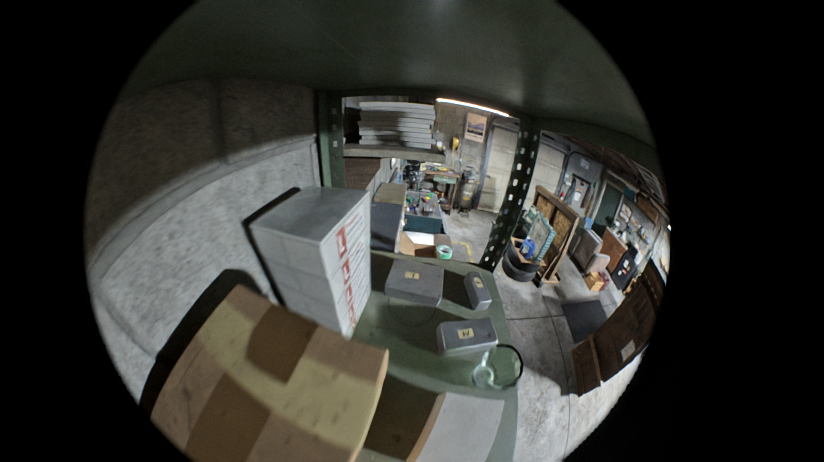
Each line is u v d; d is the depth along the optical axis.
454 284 0.398
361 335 0.297
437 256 1.197
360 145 0.439
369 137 0.451
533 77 0.079
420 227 1.639
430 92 0.266
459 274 0.425
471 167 3.463
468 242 2.909
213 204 0.145
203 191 0.128
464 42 0.072
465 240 2.959
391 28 0.070
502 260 2.402
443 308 0.344
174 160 0.083
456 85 0.202
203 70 0.054
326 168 0.385
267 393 0.067
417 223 1.624
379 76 0.205
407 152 0.364
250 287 0.215
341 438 0.051
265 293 0.255
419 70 0.164
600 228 2.411
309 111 0.286
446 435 0.112
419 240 1.448
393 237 0.649
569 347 0.992
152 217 0.071
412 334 0.298
